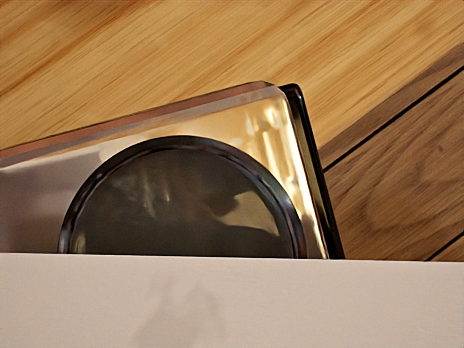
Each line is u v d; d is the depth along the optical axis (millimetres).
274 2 337
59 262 57
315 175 106
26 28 324
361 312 50
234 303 51
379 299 52
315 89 342
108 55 329
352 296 52
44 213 95
